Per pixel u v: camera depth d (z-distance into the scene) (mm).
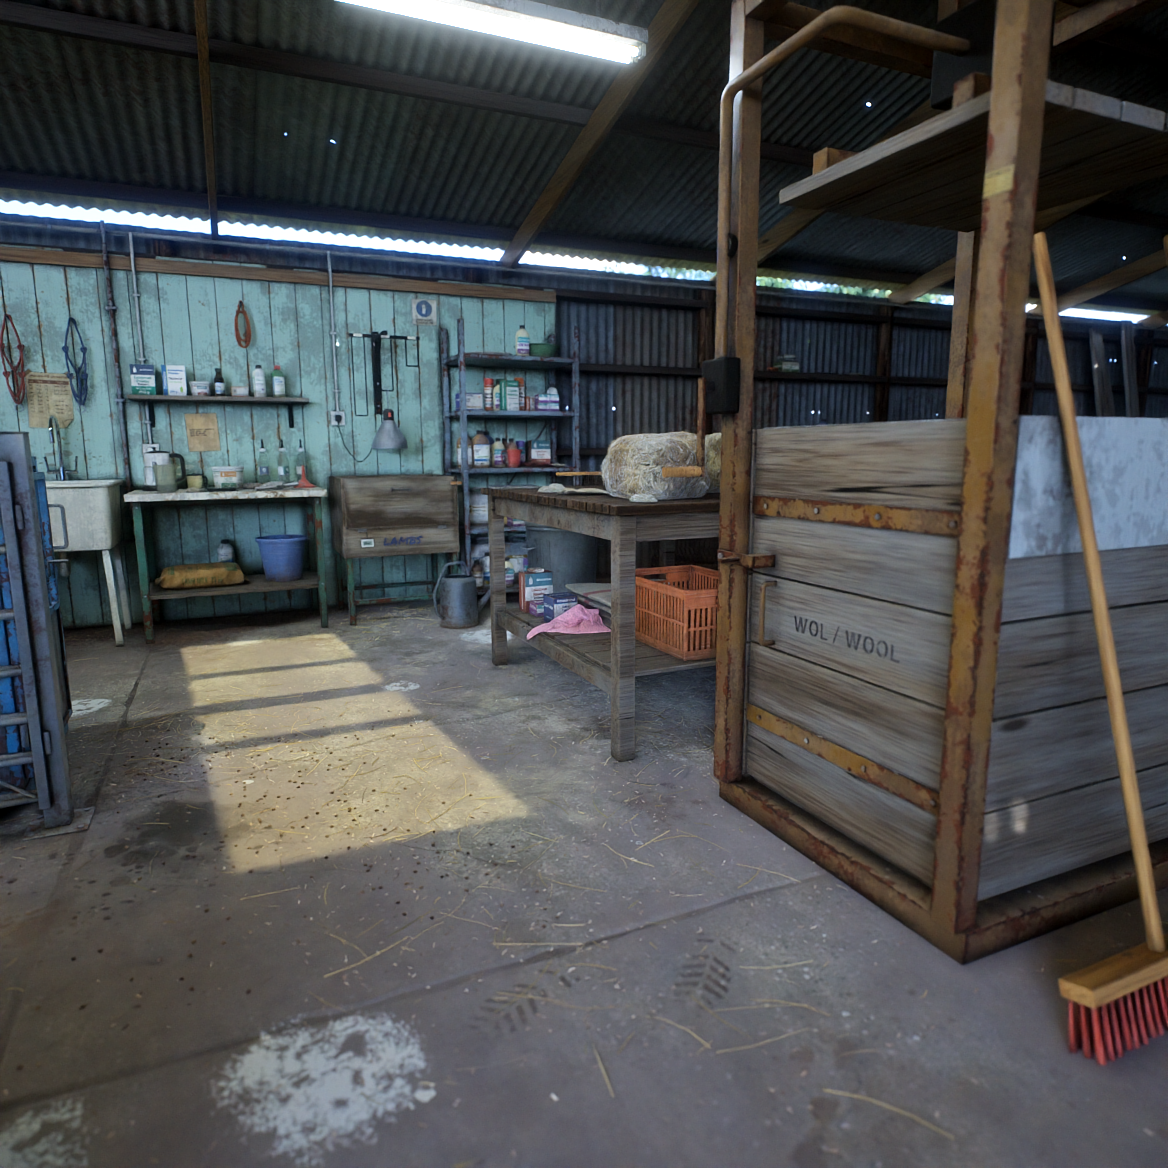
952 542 1535
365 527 4521
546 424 5498
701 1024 1383
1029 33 1256
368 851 1990
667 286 5930
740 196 1954
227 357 4632
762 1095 1230
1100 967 1345
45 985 1496
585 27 2774
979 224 2168
